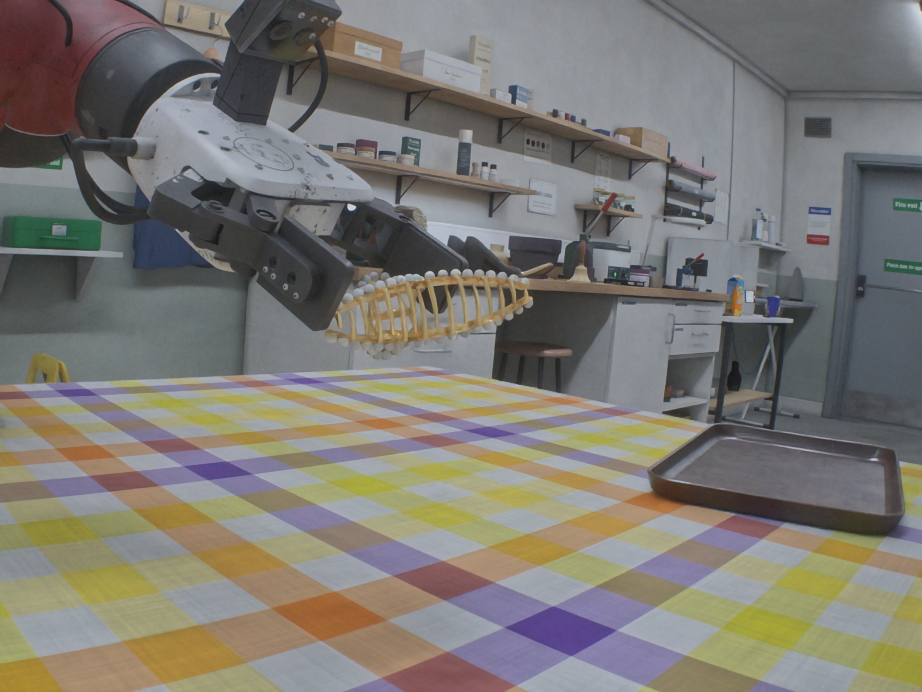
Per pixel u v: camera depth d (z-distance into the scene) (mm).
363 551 512
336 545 518
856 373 5546
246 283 2587
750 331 5571
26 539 453
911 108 4941
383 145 2920
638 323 3232
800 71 5063
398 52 2670
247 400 992
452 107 3144
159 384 1042
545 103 3556
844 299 5438
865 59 4440
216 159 341
